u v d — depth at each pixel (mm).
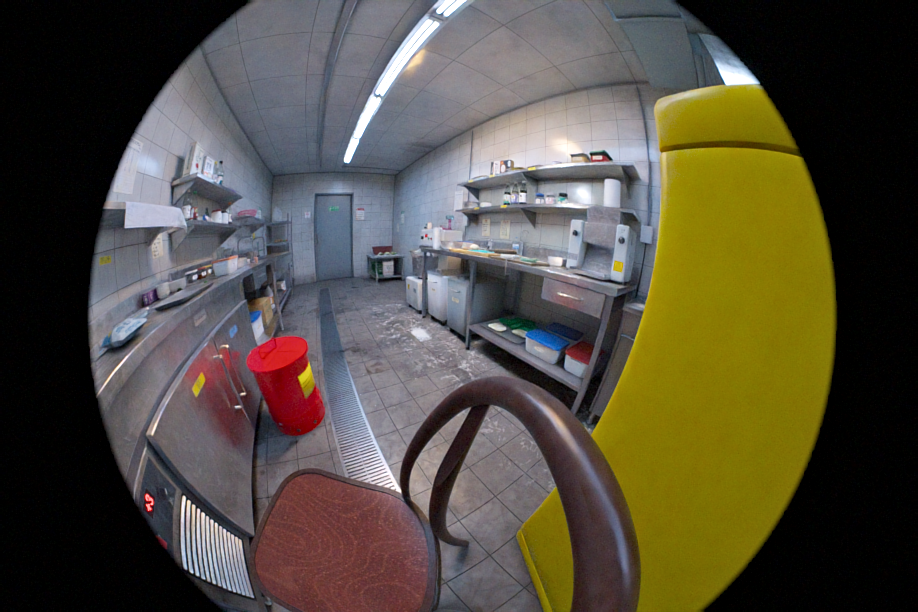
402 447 971
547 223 1821
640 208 1106
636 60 404
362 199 4431
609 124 1037
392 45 706
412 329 2362
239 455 429
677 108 97
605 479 67
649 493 172
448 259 2815
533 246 1983
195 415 254
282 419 812
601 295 934
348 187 4116
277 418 807
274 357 807
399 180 4496
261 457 645
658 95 559
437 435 1076
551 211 1670
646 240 1100
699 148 100
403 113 1870
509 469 882
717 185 96
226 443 375
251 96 585
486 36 656
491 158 2178
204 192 662
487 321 2036
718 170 86
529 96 1403
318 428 965
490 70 1082
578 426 103
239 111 662
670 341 204
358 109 1603
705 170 106
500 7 347
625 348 907
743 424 68
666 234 200
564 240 1719
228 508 197
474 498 734
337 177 3862
